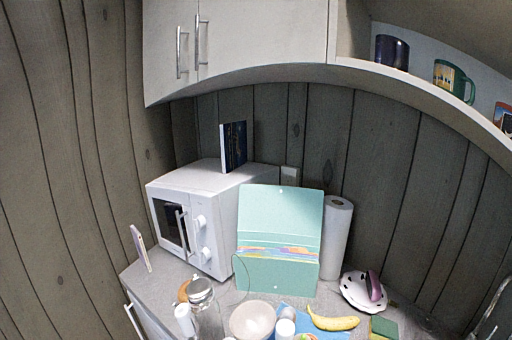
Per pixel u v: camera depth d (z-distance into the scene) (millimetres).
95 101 327
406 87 213
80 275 629
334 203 631
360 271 758
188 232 658
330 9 146
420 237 578
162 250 858
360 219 685
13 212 205
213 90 608
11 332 317
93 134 411
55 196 380
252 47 266
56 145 275
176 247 765
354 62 213
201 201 536
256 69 325
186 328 556
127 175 656
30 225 308
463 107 142
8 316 291
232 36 255
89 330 752
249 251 624
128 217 753
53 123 211
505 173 247
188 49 303
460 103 141
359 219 687
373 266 753
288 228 609
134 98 477
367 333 615
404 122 407
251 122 683
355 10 161
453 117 212
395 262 686
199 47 293
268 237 624
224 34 253
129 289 730
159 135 690
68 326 633
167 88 420
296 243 624
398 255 665
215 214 550
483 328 545
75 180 440
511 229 315
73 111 263
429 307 679
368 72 222
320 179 687
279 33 224
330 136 572
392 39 165
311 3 147
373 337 592
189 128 801
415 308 688
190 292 444
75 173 425
